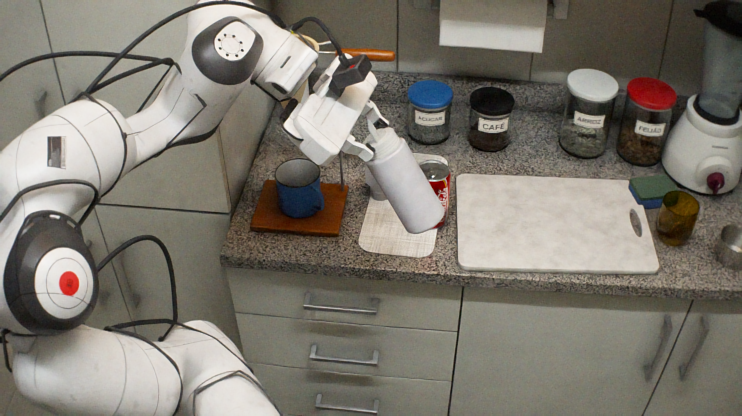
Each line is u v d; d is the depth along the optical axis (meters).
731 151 1.444
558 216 1.447
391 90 1.746
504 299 1.410
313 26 1.684
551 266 1.347
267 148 1.638
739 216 1.454
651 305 1.377
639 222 1.439
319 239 1.426
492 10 1.478
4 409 1.652
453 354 1.532
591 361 1.503
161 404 0.823
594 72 1.559
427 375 1.588
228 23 0.968
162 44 1.228
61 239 0.693
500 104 1.563
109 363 0.775
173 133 1.007
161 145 0.986
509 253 1.375
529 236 1.407
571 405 1.609
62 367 0.732
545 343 1.480
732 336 1.412
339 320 1.504
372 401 1.675
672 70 1.631
